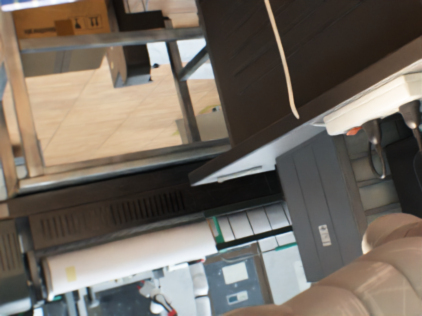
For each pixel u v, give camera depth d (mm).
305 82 1307
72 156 4703
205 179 1520
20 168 3906
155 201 1887
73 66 2139
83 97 3312
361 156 1206
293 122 1131
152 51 2837
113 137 4430
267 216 1956
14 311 1694
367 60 1128
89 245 1953
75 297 5641
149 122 4263
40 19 1878
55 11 1900
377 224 173
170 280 7602
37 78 2846
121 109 3746
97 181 1865
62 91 3122
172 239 1890
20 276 1664
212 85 3743
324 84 1251
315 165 1279
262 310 90
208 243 1934
